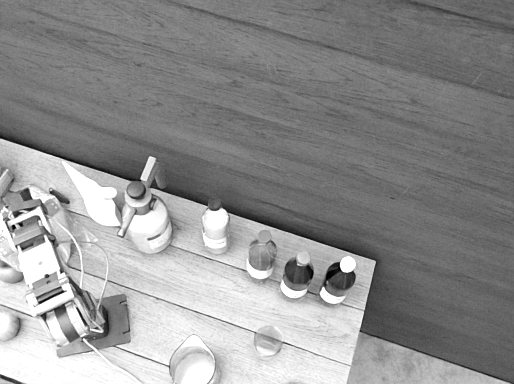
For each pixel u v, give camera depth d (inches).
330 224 54.59
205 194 58.06
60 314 37.79
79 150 59.17
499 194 40.37
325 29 31.60
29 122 56.91
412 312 68.48
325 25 31.36
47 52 43.66
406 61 31.60
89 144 56.60
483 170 38.27
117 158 57.81
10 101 54.50
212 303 52.60
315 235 57.61
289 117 40.44
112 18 37.33
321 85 36.07
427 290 60.49
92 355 49.58
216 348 50.47
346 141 40.59
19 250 39.73
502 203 41.13
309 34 32.31
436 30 29.18
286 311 52.59
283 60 35.30
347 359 50.59
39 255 39.16
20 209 41.46
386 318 73.75
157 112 46.19
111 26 38.05
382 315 73.33
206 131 46.15
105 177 59.02
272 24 32.61
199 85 40.79
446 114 34.54
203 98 41.96
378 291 66.58
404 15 29.05
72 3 37.40
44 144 60.76
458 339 71.65
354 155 42.19
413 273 58.21
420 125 36.58
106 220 55.25
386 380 79.90
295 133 42.33
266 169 48.78
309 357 50.50
